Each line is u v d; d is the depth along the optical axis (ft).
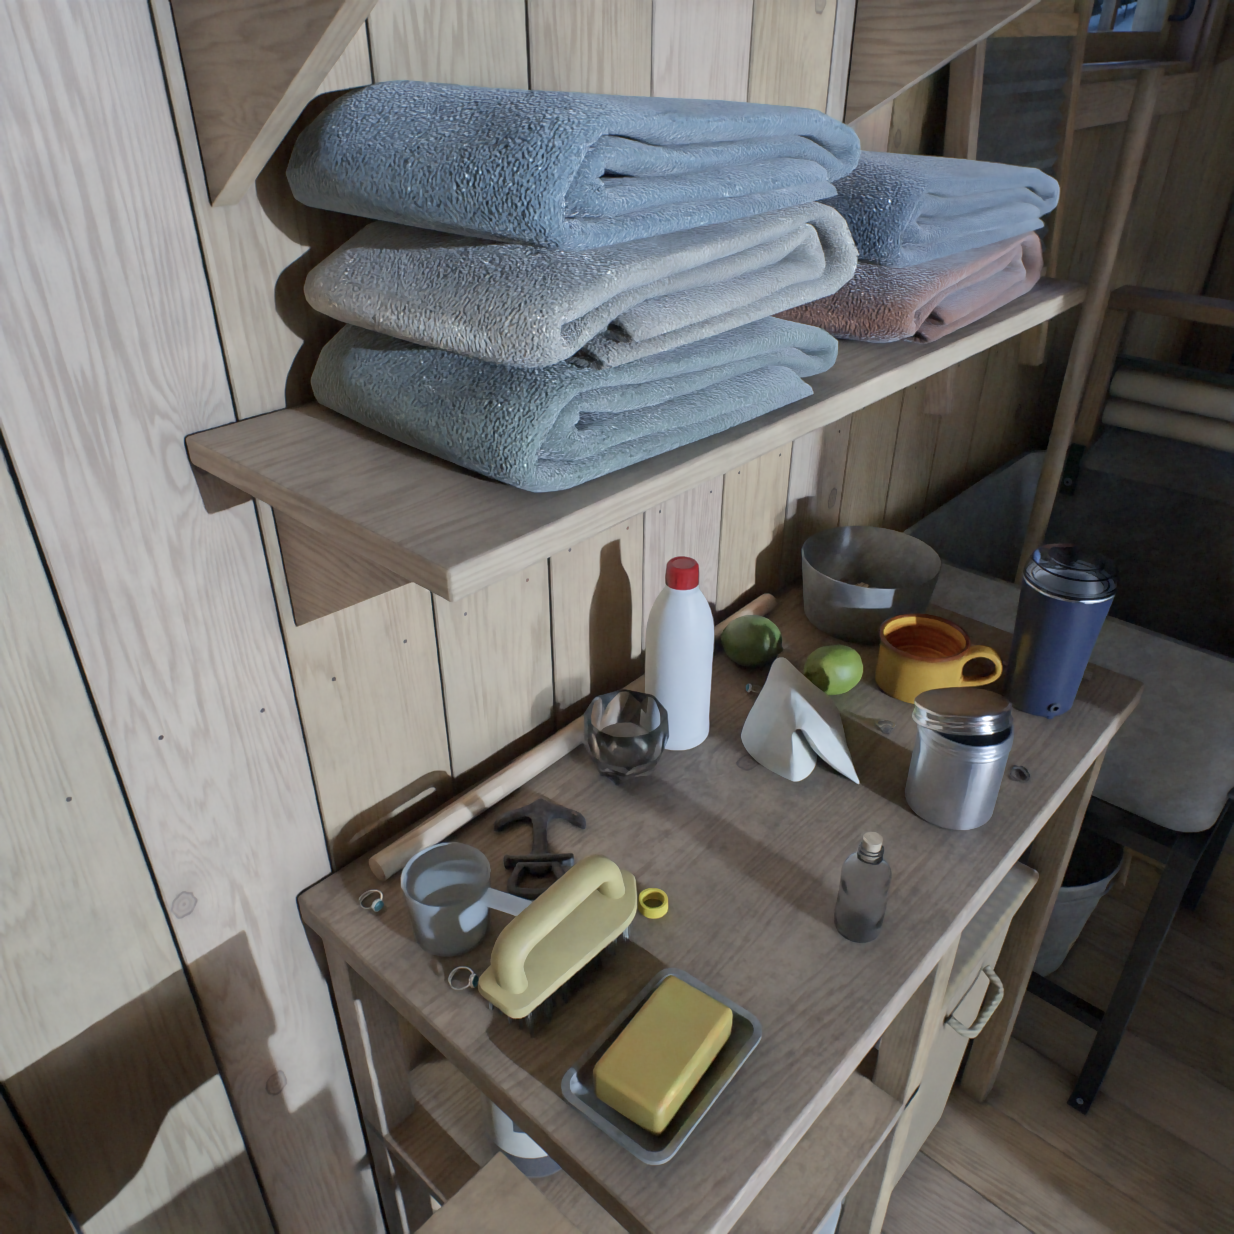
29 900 2.192
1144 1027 5.347
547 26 2.381
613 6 2.508
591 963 2.587
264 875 2.681
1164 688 3.948
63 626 2.034
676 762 3.289
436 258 1.882
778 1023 2.433
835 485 4.374
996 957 4.236
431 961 2.591
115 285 1.867
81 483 1.951
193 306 1.990
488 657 3.052
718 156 1.810
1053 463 4.317
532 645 3.191
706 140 1.777
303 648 2.505
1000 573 5.735
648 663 3.221
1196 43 5.785
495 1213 1.855
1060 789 3.183
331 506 1.765
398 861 2.826
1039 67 4.078
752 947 2.633
